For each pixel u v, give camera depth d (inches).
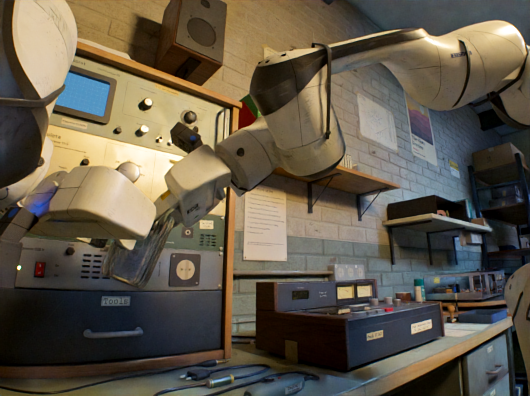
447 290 60.52
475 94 17.42
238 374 23.14
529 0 82.52
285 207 53.15
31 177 10.07
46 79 6.76
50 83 6.99
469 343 32.44
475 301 56.10
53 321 20.36
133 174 26.06
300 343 26.42
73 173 11.70
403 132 89.44
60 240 23.06
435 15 91.27
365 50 15.78
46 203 11.68
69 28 8.60
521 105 18.49
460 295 57.41
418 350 28.94
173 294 26.51
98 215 10.53
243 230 46.98
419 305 32.75
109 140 26.16
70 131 24.23
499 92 18.01
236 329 42.43
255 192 49.77
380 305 34.82
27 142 5.96
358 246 63.71
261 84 15.39
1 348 17.75
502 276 64.57
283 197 53.39
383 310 28.09
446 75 16.51
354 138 72.37
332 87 71.26
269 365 25.72
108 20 40.56
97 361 21.93
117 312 23.32
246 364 26.03
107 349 22.16
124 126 27.28
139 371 22.90
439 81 16.65
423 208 66.78
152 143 28.63
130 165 26.06
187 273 27.74
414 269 75.91
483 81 16.90
